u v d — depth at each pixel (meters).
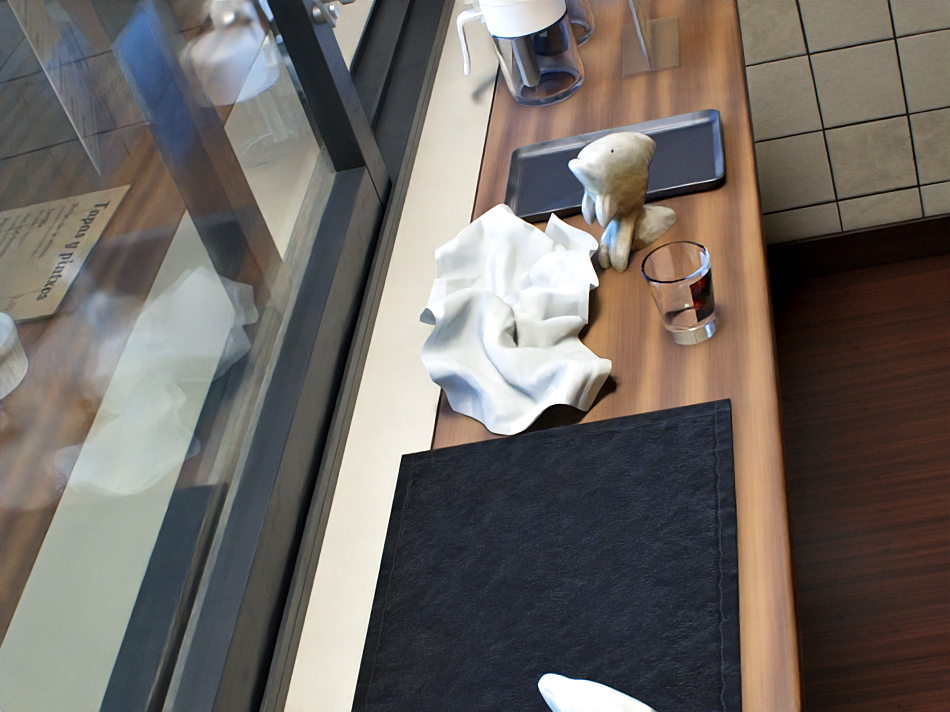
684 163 1.219
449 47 1.534
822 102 2.491
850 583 2.125
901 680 1.962
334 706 0.872
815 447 2.366
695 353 1.029
